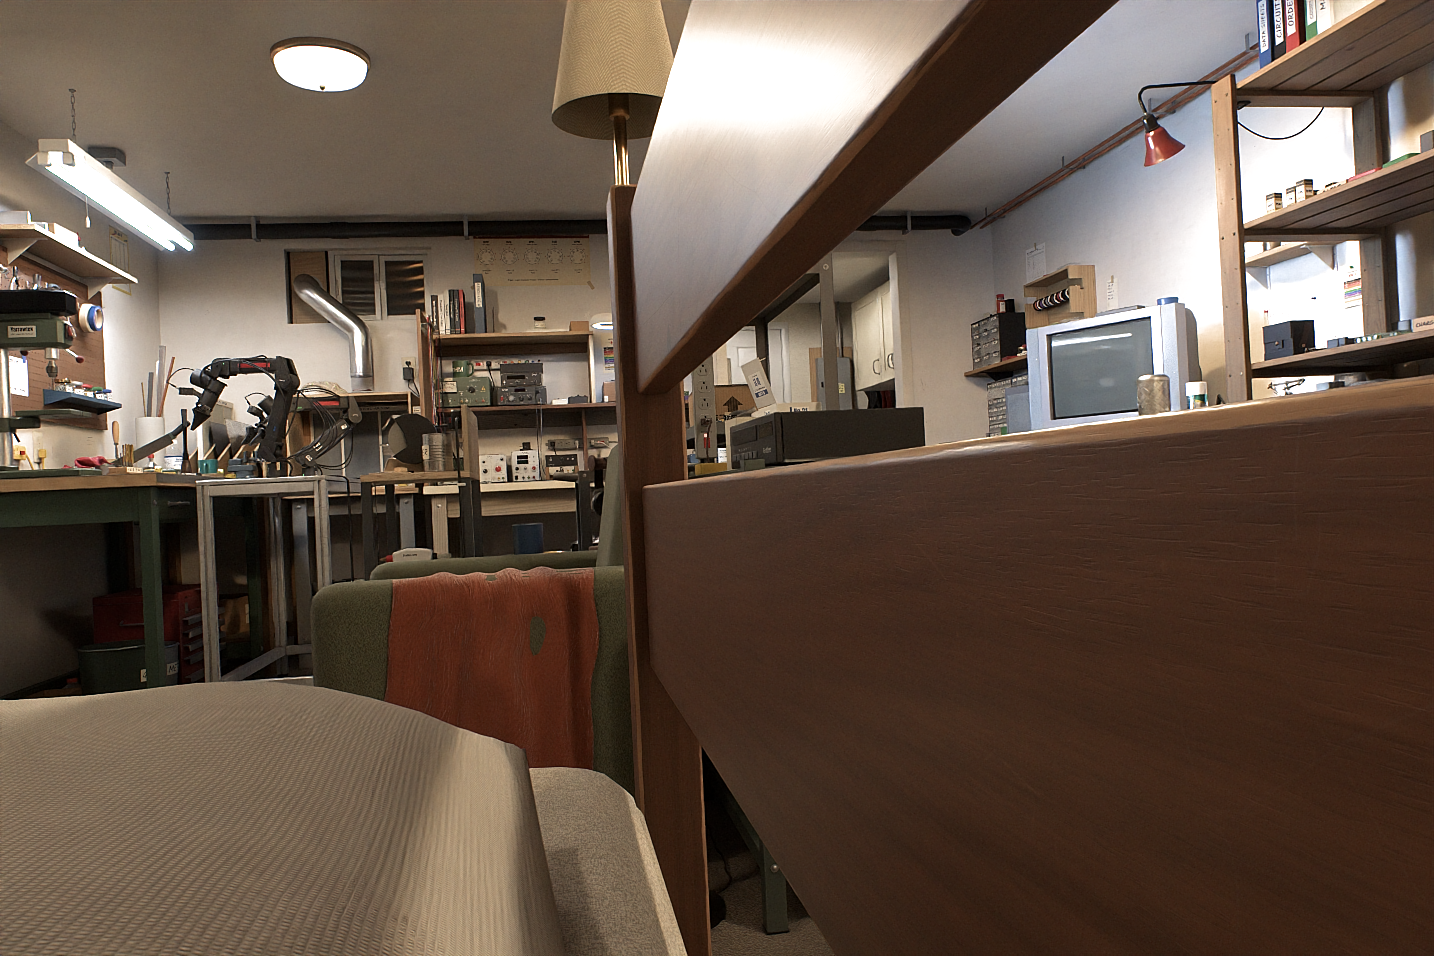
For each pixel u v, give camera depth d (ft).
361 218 17.305
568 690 6.310
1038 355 13.431
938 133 0.667
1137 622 0.380
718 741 1.378
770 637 1.019
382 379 17.778
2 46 10.467
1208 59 12.333
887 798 0.680
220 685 1.215
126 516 11.051
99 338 14.649
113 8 9.803
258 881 0.559
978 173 16.484
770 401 8.669
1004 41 0.531
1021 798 0.483
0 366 11.107
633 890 1.498
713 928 5.719
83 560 13.988
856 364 25.662
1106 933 0.413
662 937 1.389
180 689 1.176
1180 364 11.937
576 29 5.743
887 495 0.651
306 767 0.847
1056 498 0.436
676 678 1.814
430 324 15.873
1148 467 0.369
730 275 1.135
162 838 0.603
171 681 12.531
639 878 1.570
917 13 0.563
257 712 0.990
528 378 17.223
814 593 0.842
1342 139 10.984
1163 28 11.404
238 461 14.913
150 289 16.905
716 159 1.186
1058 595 0.438
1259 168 12.252
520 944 0.714
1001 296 18.171
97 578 14.395
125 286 15.868
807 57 0.786
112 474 11.037
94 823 0.618
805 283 9.314
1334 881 0.289
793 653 0.925
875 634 0.688
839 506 0.758
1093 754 0.416
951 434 19.308
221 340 17.394
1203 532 0.340
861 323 25.198
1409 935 0.265
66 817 0.627
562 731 6.279
